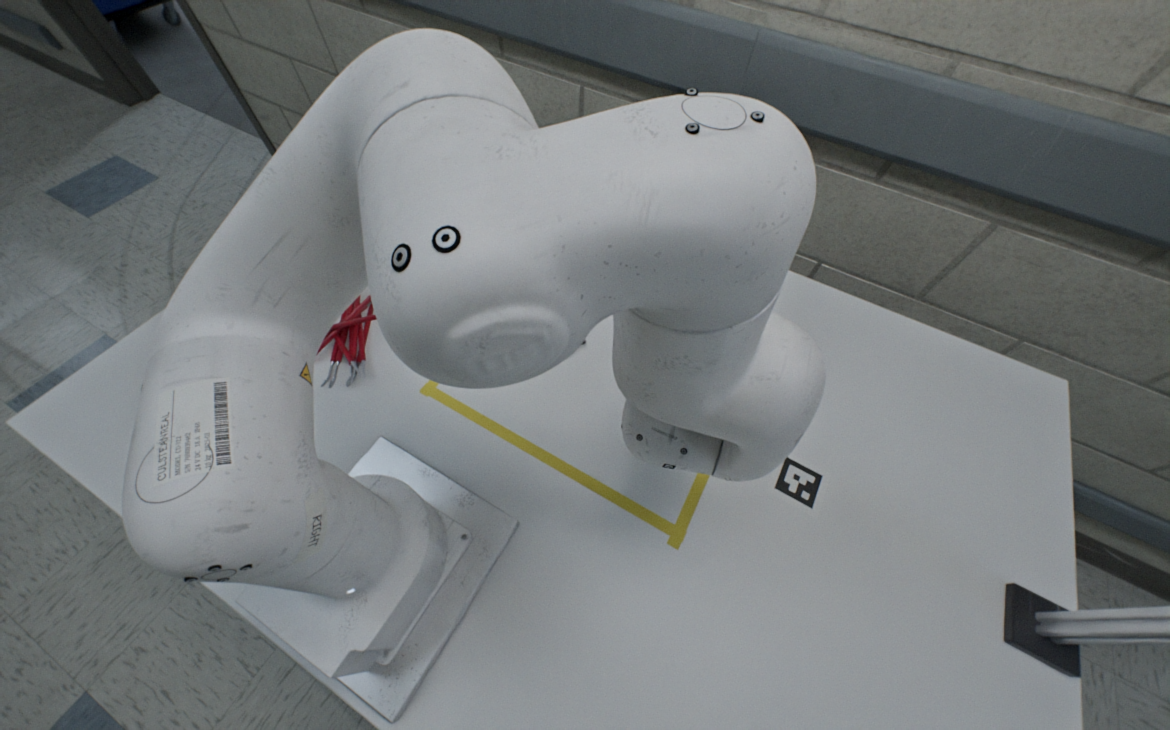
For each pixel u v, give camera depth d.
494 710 0.394
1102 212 0.653
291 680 1.031
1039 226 0.727
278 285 0.248
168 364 0.232
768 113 0.145
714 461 0.328
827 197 0.861
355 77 0.181
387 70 0.167
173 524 0.195
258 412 0.232
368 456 0.496
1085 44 0.562
